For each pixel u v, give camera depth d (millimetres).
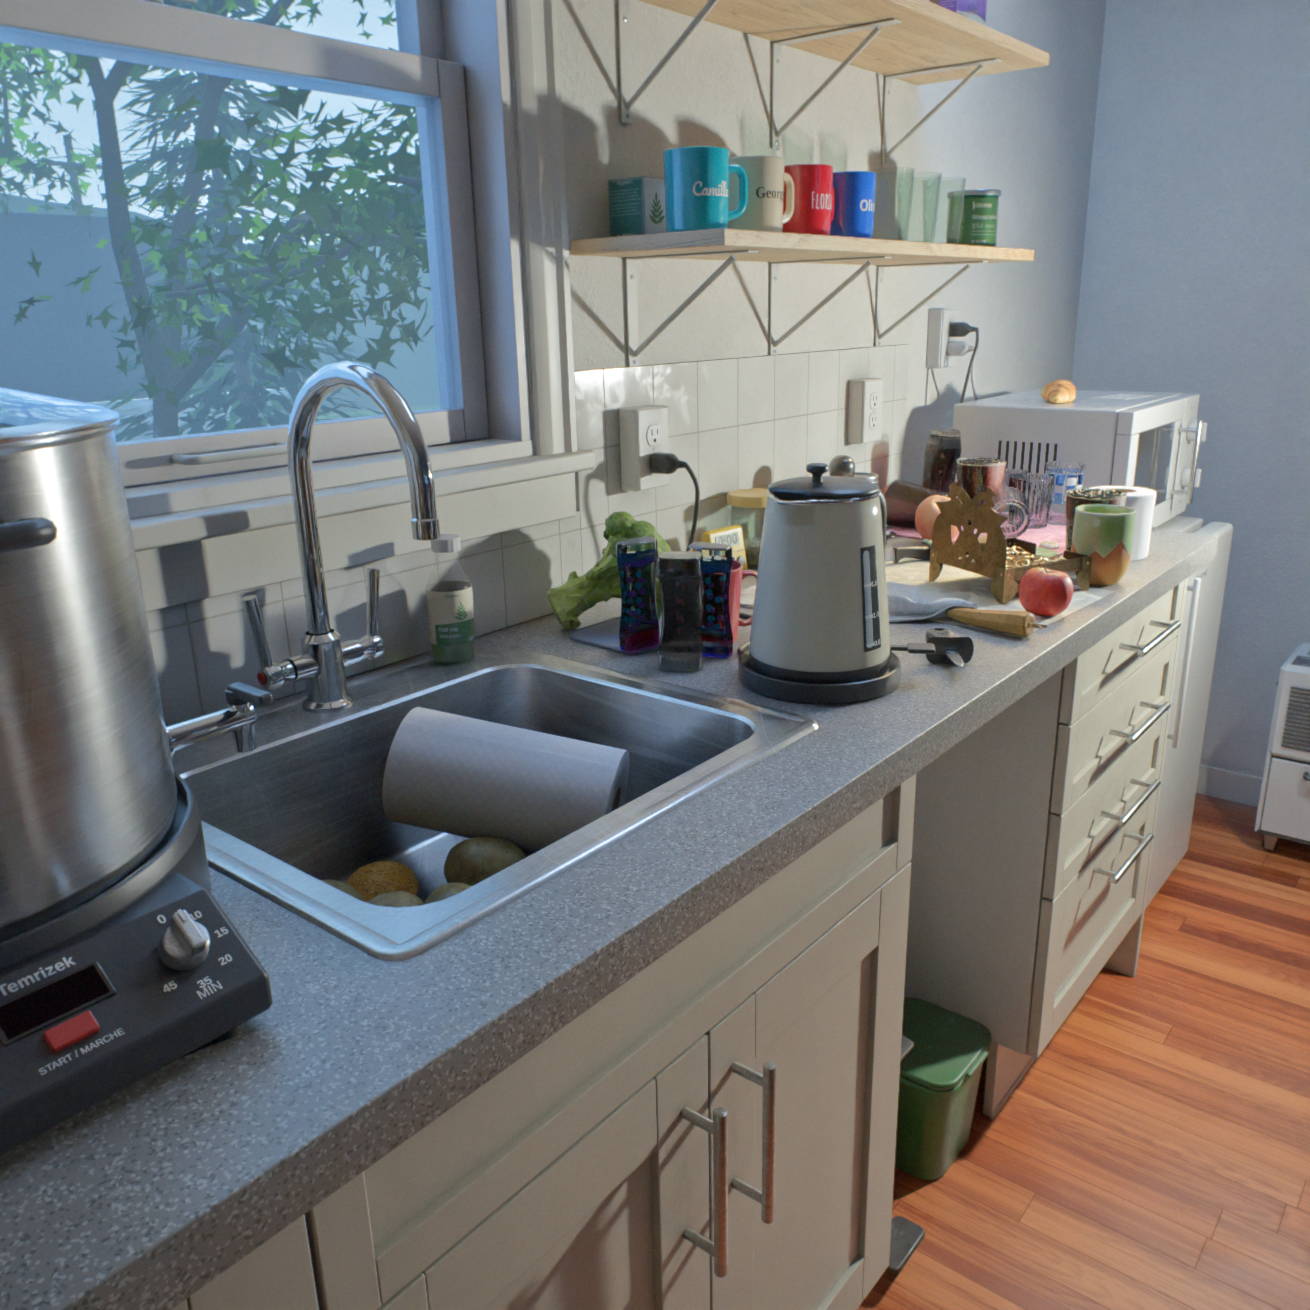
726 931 937
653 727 1196
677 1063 898
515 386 1410
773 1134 961
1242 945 2313
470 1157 729
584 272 1461
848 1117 1216
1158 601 1868
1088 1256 1570
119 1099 590
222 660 1140
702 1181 966
